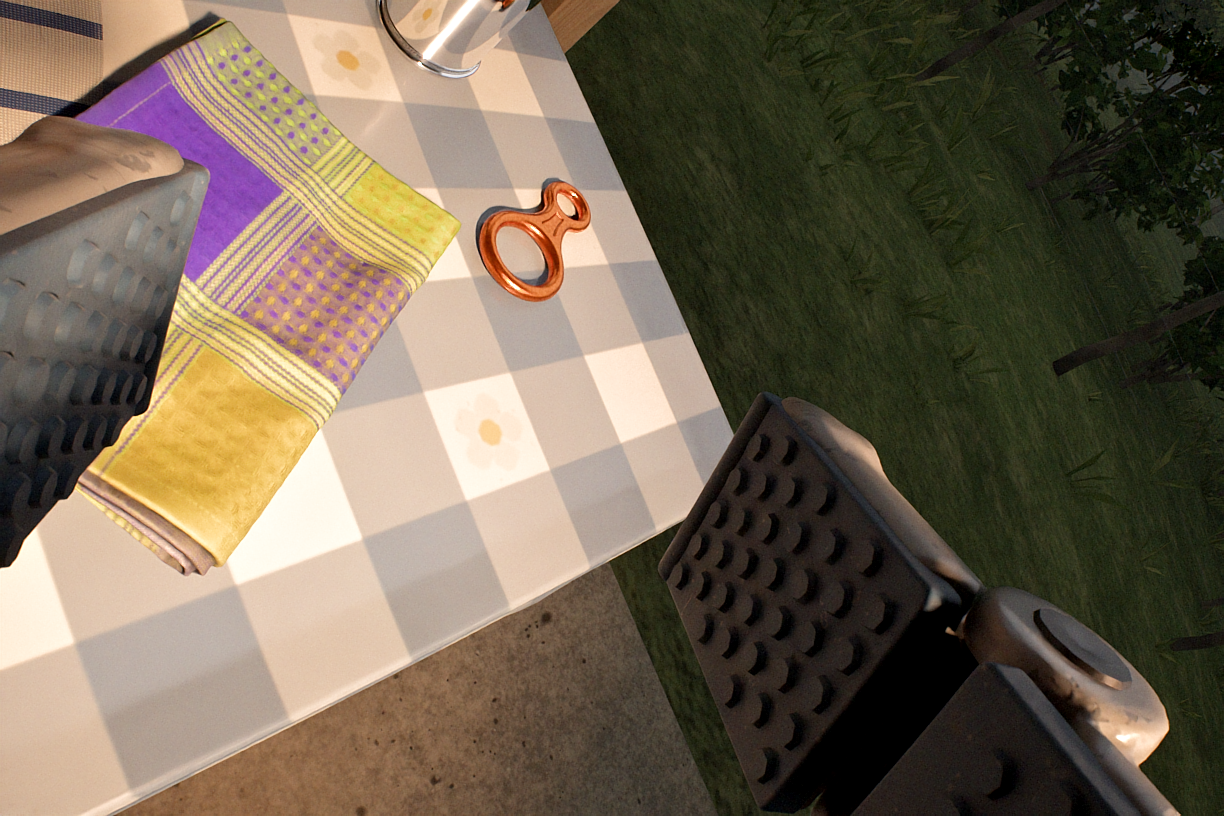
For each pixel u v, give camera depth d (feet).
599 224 1.774
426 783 3.445
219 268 1.040
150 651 0.844
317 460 1.091
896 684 0.178
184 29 1.166
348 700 3.343
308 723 3.178
